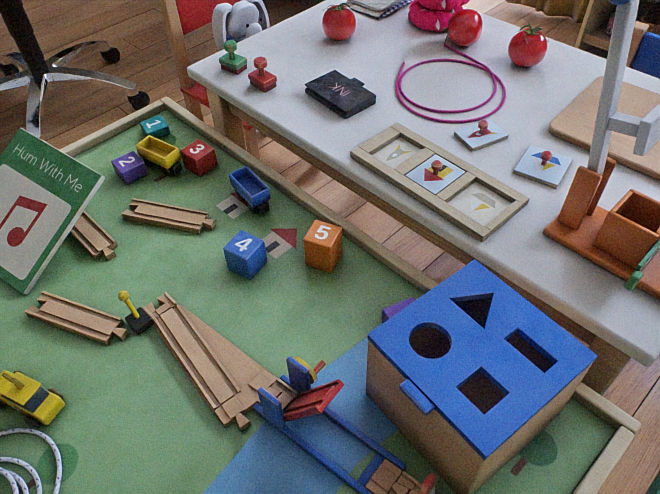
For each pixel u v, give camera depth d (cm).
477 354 58.1
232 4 143.8
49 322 78.4
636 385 117.9
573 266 70.0
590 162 66.3
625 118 61.2
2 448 67.1
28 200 86.0
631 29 56.2
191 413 69.3
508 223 75.3
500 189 78.1
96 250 86.9
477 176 80.0
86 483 64.0
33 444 67.3
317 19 115.9
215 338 76.0
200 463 65.1
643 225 69.8
